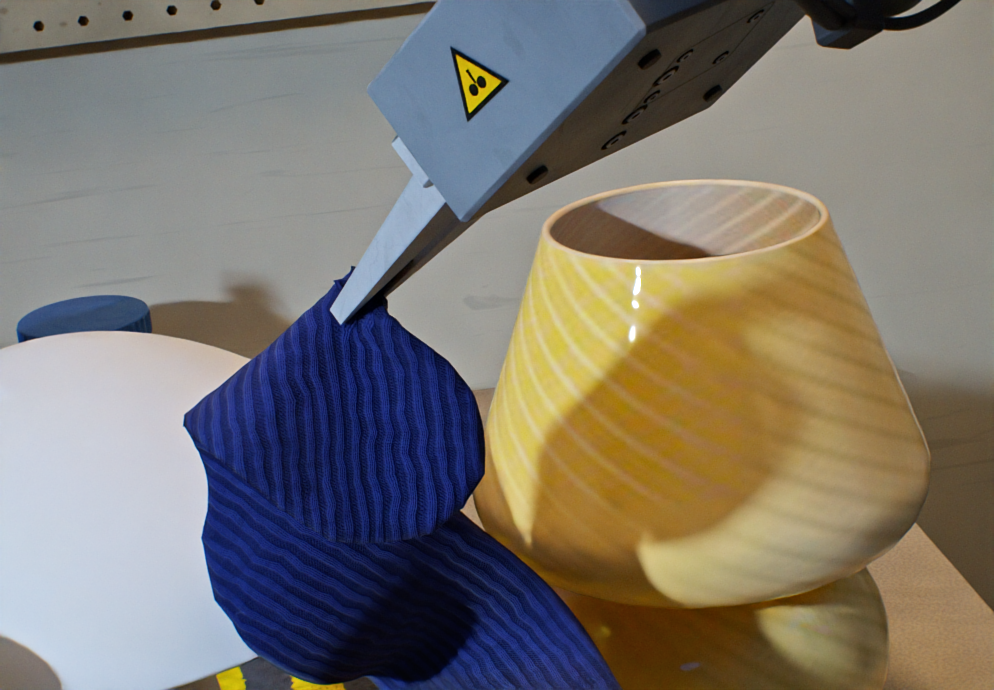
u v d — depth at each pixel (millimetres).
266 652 712
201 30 1279
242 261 1328
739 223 913
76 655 715
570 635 765
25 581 722
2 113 1276
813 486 807
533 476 834
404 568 725
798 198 877
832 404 815
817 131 1360
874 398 832
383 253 631
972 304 1416
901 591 1057
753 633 847
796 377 808
